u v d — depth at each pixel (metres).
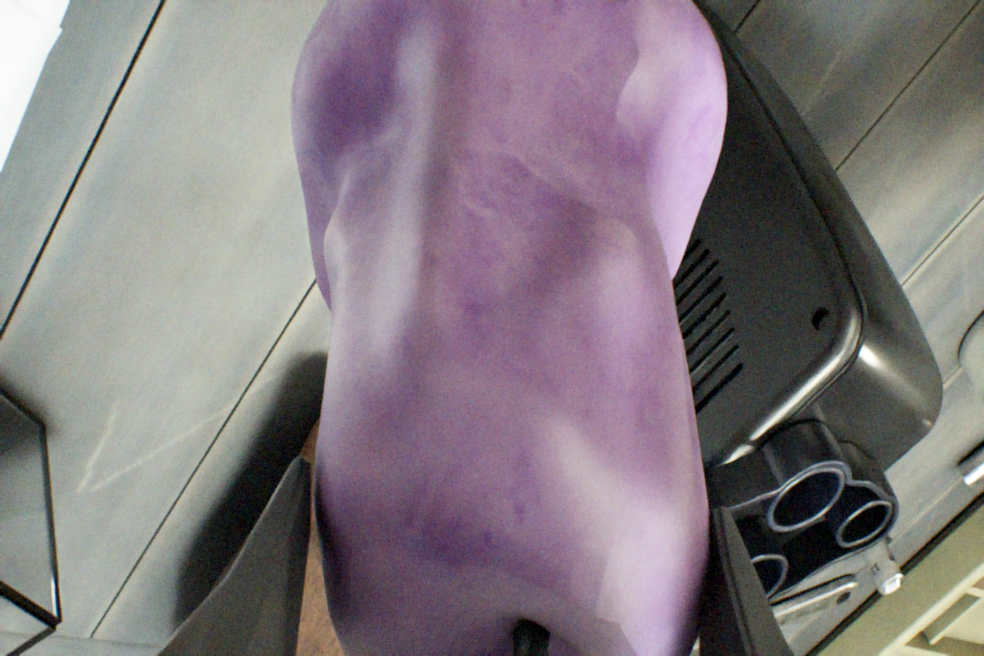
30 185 0.385
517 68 0.204
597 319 0.177
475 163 0.188
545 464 0.165
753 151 0.364
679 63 0.221
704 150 0.241
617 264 0.183
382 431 0.170
